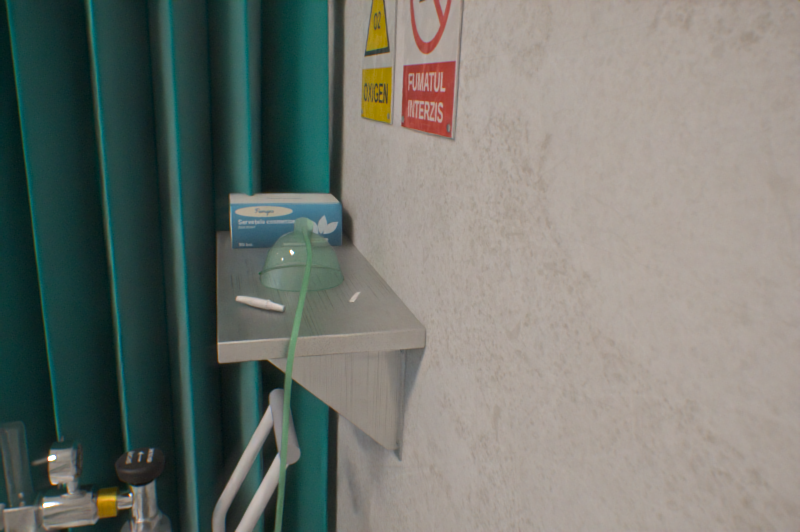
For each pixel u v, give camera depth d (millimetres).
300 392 1091
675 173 263
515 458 419
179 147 859
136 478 757
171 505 1190
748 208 227
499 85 422
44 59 851
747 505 232
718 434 245
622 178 297
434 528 592
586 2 321
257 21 1001
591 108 320
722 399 242
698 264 252
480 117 455
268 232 855
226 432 1197
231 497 890
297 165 991
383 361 667
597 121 315
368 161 799
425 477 614
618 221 301
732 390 237
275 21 972
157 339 1081
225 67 945
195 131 953
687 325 259
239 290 680
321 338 567
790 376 213
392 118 677
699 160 249
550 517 376
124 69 901
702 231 249
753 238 225
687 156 256
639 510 294
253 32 910
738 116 230
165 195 995
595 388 325
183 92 873
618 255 302
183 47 872
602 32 308
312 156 963
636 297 290
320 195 935
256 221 846
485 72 444
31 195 824
